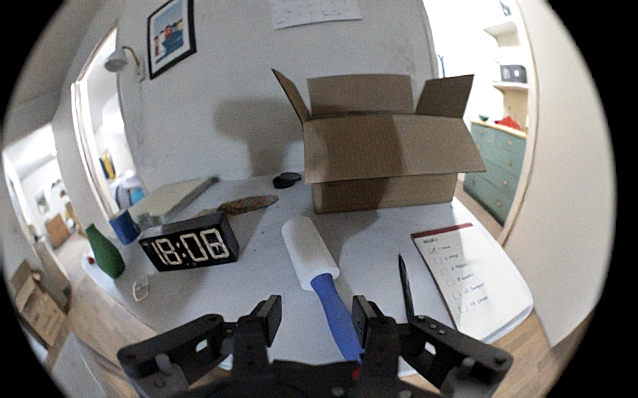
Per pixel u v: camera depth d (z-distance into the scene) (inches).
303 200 18.25
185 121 24.87
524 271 19.33
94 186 37.99
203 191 25.66
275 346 6.27
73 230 94.76
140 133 26.46
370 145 10.48
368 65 18.68
